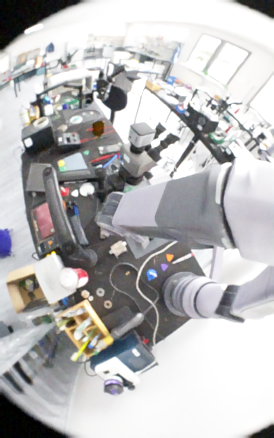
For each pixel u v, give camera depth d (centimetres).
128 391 31.9
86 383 38.5
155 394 28.0
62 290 40.6
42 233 50.4
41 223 51.4
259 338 34.3
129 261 60.6
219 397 17.2
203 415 11.3
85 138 74.2
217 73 214.6
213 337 52.3
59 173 37.6
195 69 236.2
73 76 81.1
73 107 79.1
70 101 77.6
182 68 271.0
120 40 282.7
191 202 9.5
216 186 7.9
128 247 62.4
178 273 61.8
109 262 57.8
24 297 84.0
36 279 92.1
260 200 5.8
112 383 21.8
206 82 256.2
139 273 59.1
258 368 21.1
